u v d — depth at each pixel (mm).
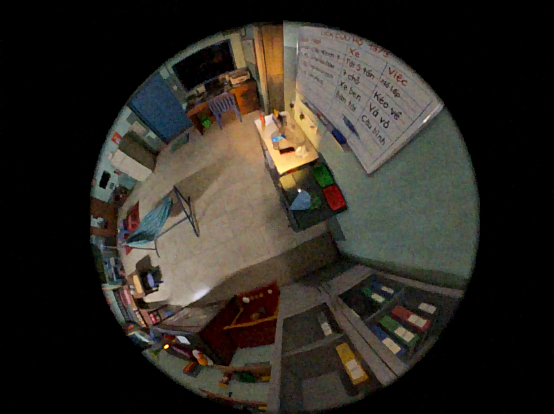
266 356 746
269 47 639
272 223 1819
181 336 595
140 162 1518
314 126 906
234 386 315
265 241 1782
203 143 2082
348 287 856
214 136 2099
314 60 369
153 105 914
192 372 340
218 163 1987
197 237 1797
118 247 1716
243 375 410
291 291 1285
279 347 493
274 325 971
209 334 749
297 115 1067
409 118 218
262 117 1083
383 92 239
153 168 2065
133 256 1716
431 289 272
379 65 130
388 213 596
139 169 1596
